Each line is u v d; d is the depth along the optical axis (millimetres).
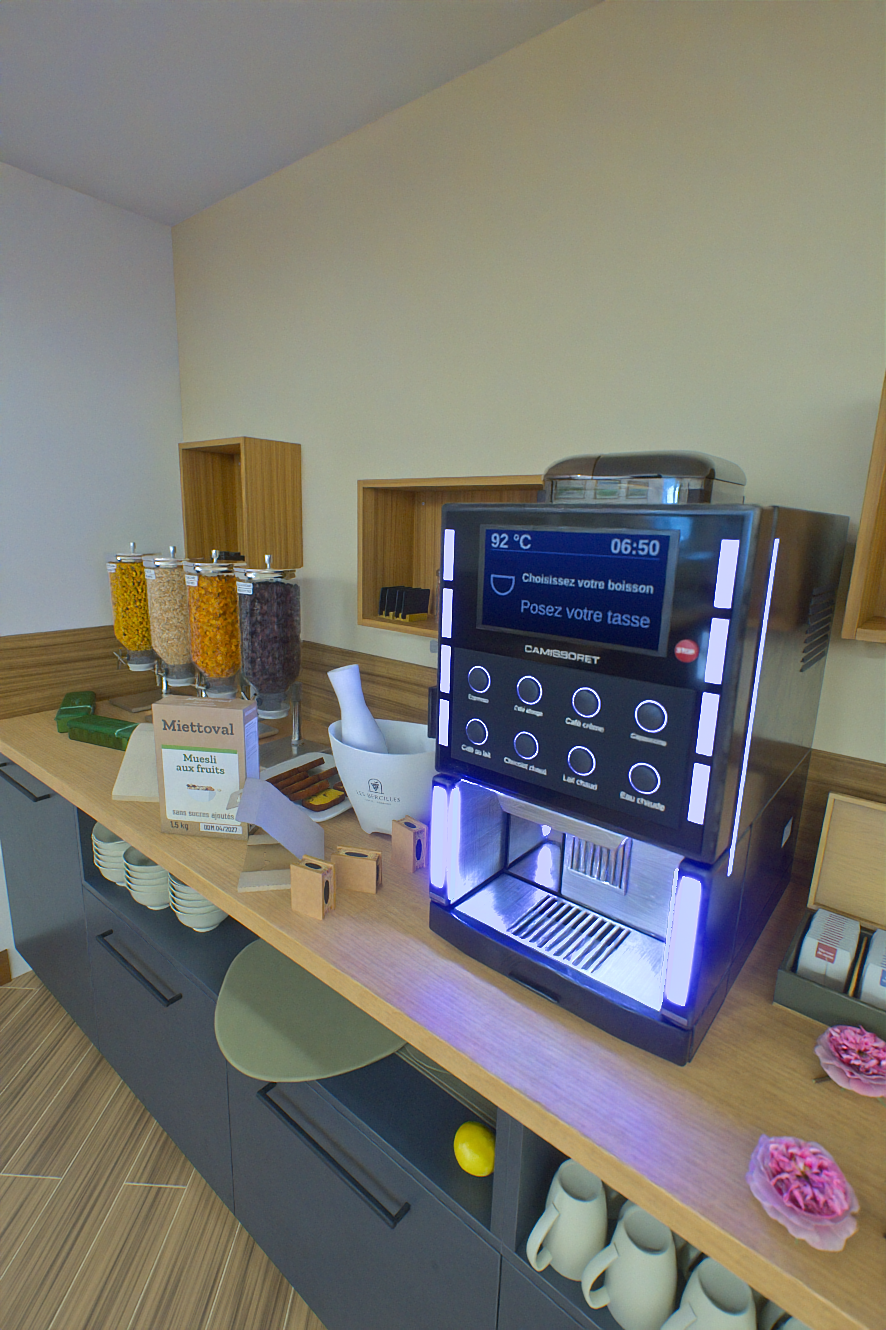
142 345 2186
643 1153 679
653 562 694
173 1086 1463
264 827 1116
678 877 734
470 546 850
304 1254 1184
